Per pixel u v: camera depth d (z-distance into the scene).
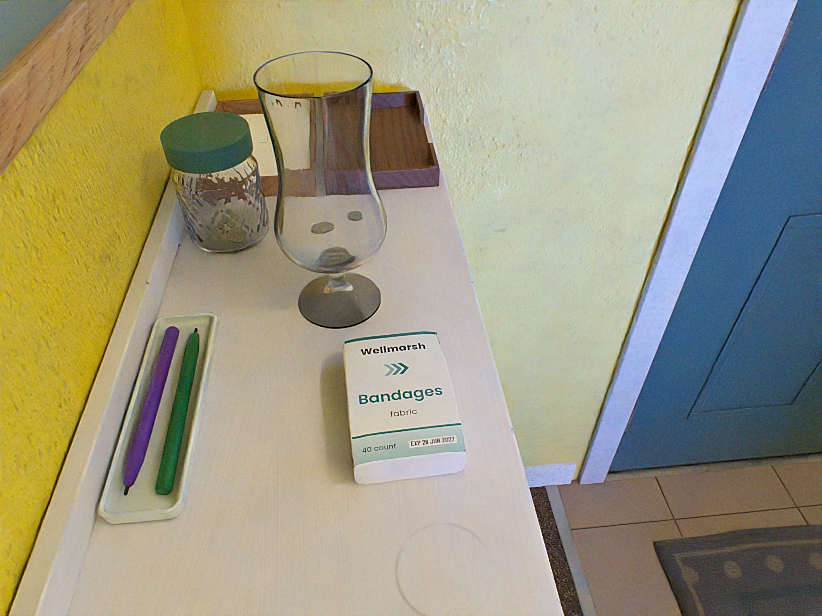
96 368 0.410
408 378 0.403
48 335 0.352
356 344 0.427
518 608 0.319
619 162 0.890
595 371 1.222
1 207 0.315
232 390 0.429
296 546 0.345
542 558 0.338
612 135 0.859
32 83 0.313
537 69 0.782
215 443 0.396
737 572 1.330
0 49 0.304
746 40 0.767
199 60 0.733
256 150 0.668
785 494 1.476
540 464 1.445
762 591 1.302
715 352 1.225
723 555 1.357
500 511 0.359
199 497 0.368
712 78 0.815
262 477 0.377
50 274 0.359
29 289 0.336
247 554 0.341
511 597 0.323
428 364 0.412
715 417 1.388
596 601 1.295
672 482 1.503
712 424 1.407
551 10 0.734
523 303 1.070
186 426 0.403
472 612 0.318
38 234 0.349
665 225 0.978
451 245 0.552
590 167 0.891
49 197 0.364
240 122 0.506
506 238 0.967
